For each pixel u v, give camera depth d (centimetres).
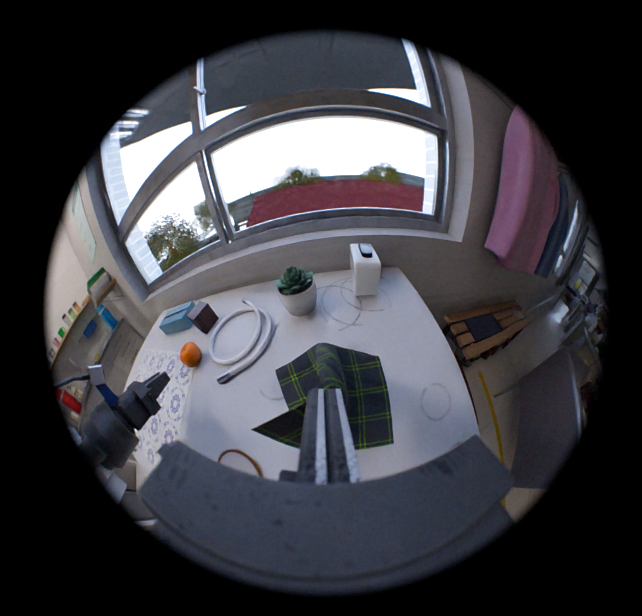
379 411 17.2
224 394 20.4
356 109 13.0
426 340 23.9
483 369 68.5
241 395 20.5
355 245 33.4
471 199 22.5
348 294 35.4
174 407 16.3
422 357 21.8
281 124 17.1
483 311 59.6
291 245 38.8
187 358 21.7
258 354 25.4
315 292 30.1
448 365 19.4
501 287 50.2
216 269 40.8
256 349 27.2
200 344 29.3
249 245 45.1
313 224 42.4
